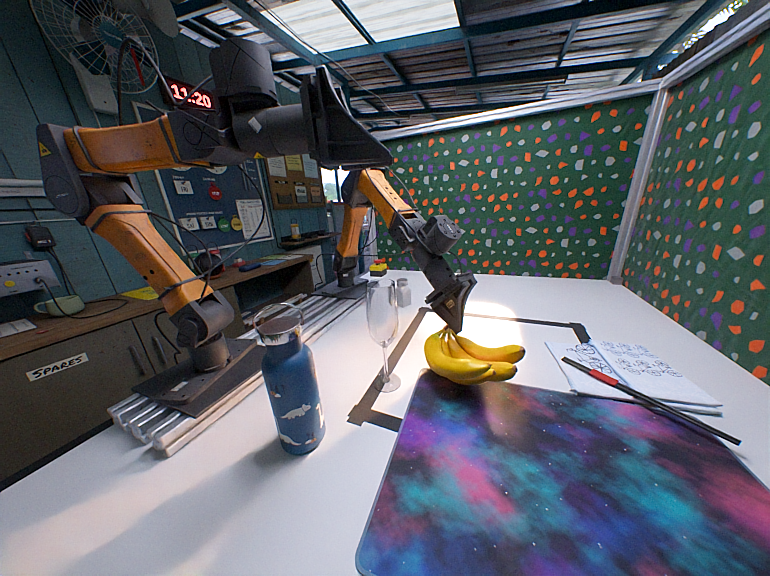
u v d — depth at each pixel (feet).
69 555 0.900
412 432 1.278
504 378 1.378
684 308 2.091
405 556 0.833
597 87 11.005
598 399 1.407
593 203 3.077
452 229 1.624
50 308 3.314
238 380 1.540
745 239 1.642
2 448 2.717
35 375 2.871
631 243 2.955
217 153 1.116
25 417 2.835
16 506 1.070
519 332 2.164
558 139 3.009
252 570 0.831
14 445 2.785
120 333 3.498
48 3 3.504
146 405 1.467
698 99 2.138
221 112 1.056
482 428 1.275
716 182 1.893
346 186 2.285
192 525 0.962
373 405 1.478
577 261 3.340
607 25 7.156
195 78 5.184
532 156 3.159
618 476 1.025
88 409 3.279
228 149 1.152
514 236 3.534
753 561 0.776
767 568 0.761
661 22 6.887
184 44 4.964
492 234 3.638
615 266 3.121
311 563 0.838
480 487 1.017
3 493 1.126
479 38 7.963
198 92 5.121
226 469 1.164
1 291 2.913
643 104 2.651
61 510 1.043
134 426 1.296
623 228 2.972
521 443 1.186
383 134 3.689
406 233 1.820
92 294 4.112
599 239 3.171
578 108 2.854
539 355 1.838
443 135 3.467
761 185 1.574
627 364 1.623
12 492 1.127
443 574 0.788
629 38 7.613
